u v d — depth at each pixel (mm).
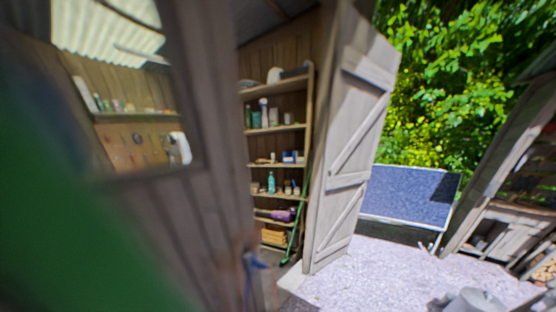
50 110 181
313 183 1437
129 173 426
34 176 99
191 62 399
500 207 1875
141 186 447
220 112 535
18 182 95
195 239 666
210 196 642
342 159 1348
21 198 98
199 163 572
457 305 1350
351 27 788
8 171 90
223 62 459
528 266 1969
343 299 1855
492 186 1591
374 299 1823
